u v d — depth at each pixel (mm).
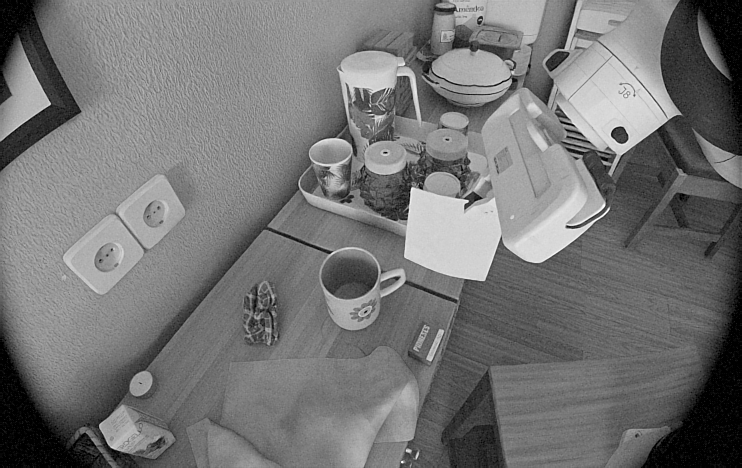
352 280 553
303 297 555
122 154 391
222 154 547
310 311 537
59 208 336
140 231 431
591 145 1729
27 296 318
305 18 636
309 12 641
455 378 1151
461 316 1314
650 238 1515
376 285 450
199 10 427
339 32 760
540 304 1327
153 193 435
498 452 499
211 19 449
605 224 1595
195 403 441
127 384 478
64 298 362
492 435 894
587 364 545
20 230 299
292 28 611
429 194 382
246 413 431
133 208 413
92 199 370
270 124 636
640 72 215
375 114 688
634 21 221
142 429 344
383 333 506
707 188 1156
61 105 299
